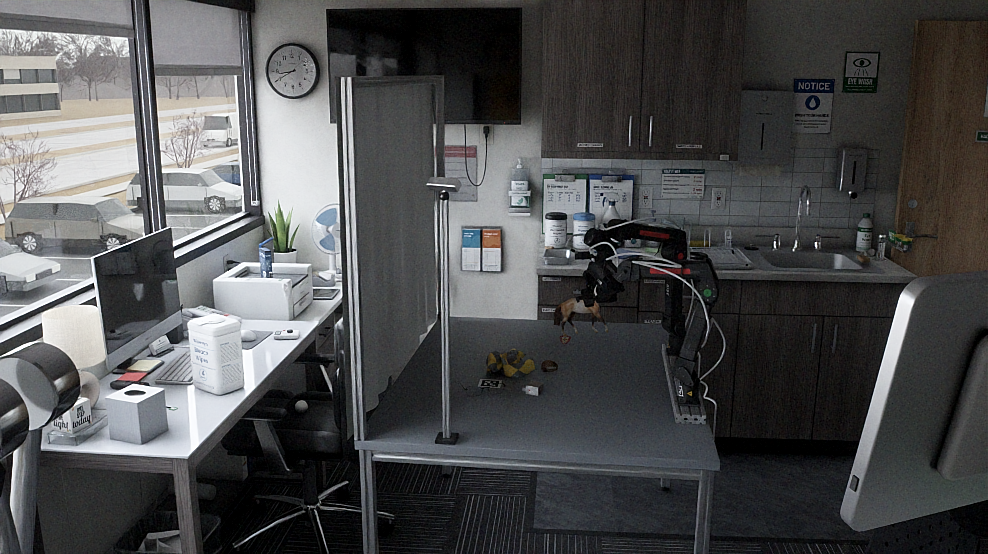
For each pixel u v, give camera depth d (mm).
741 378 3921
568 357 3150
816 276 3748
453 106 4209
